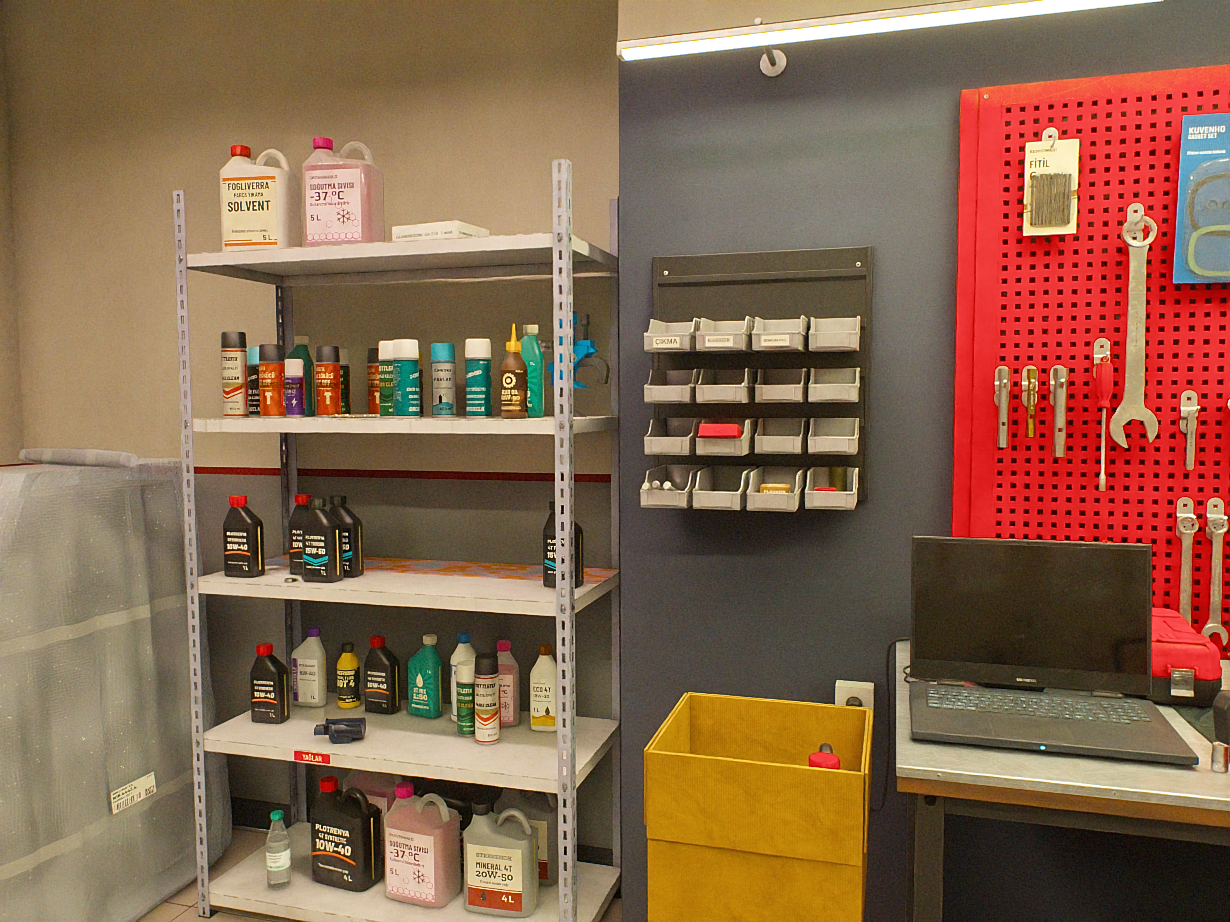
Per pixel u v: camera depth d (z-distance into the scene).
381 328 2.924
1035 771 1.368
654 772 1.584
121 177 3.166
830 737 1.819
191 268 2.568
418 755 2.465
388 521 2.963
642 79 2.249
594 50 2.671
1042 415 2.015
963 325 2.053
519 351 2.434
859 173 2.122
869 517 2.167
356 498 2.990
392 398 2.435
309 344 3.001
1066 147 1.940
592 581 2.524
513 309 2.794
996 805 1.390
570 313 2.230
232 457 3.114
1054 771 1.367
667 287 2.254
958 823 2.156
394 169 2.875
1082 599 1.658
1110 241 1.956
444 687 2.946
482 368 2.356
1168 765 1.388
